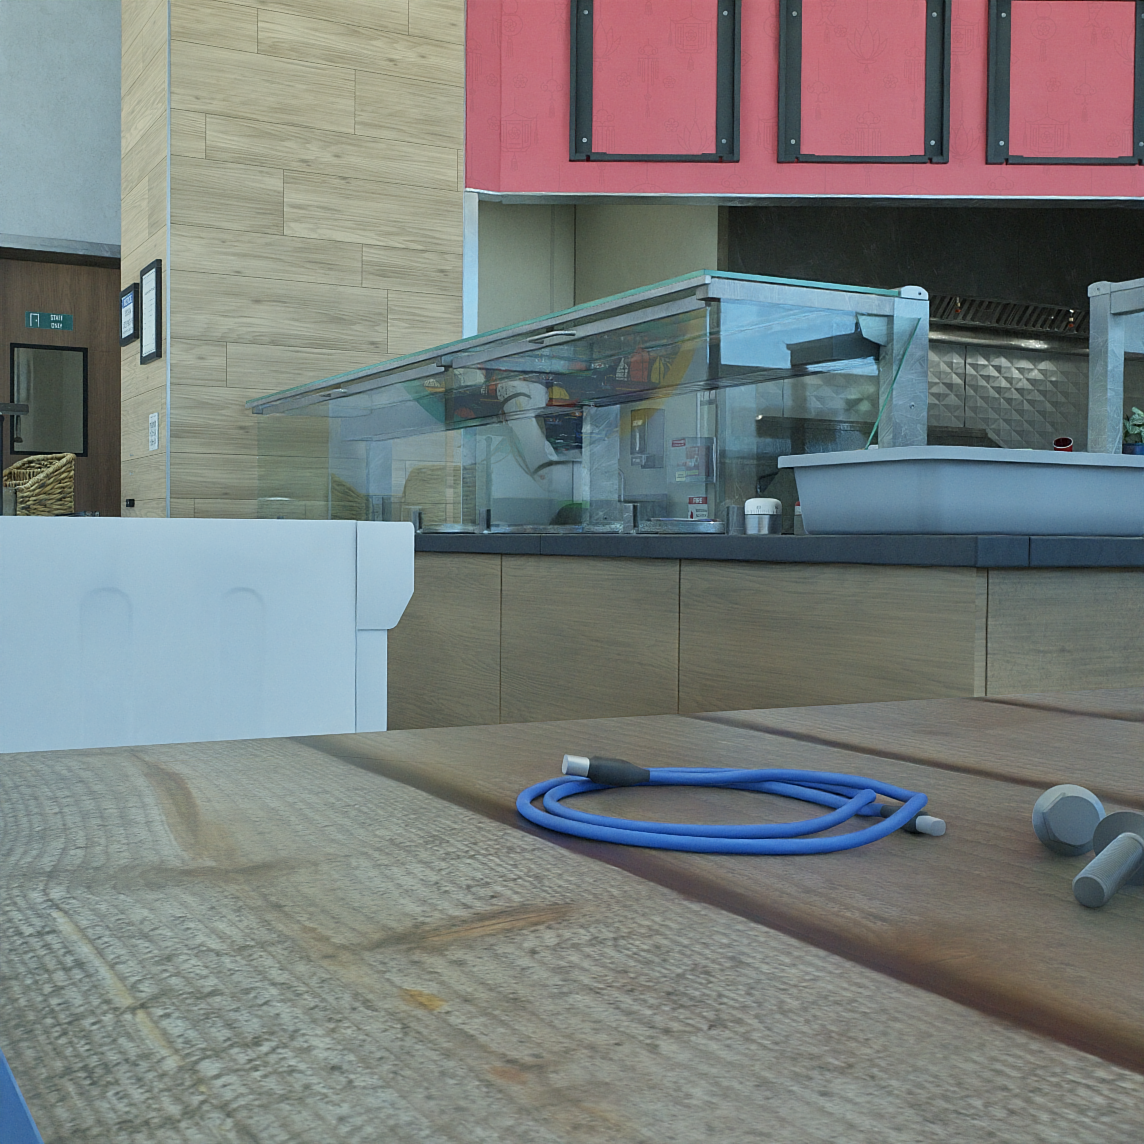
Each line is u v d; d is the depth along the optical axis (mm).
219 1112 299
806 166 5399
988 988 386
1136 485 2291
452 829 591
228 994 376
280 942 424
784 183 5401
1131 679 1993
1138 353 2582
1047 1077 322
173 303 4884
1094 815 541
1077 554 1898
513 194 5404
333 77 5120
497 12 5389
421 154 5281
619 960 409
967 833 592
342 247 5152
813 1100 308
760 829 574
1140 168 5393
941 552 1872
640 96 5396
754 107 5395
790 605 2204
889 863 536
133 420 5364
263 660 1721
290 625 1725
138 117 5266
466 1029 350
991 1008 370
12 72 6268
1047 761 790
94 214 6441
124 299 5422
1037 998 378
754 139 5398
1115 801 669
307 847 555
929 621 1936
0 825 592
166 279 4876
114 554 1676
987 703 1074
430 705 3441
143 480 5218
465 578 3260
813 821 584
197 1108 301
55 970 395
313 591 1730
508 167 5405
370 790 681
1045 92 5388
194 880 500
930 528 2122
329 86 5114
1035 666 1910
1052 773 749
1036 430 9372
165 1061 327
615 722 943
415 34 5258
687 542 2400
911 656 1967
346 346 5168
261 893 482
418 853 546
